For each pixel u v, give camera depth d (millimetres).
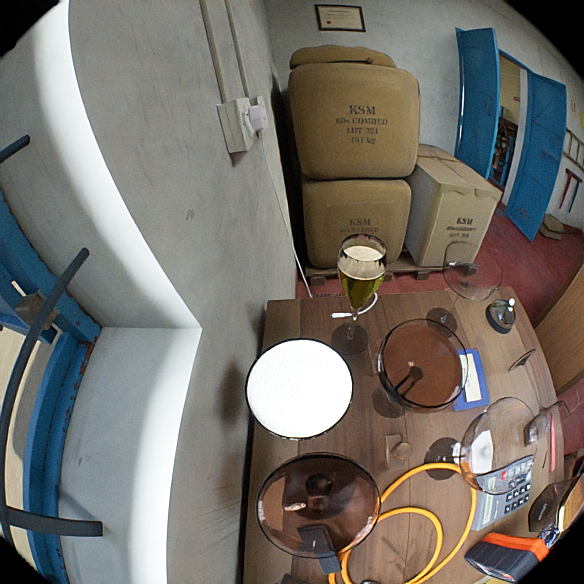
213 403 240
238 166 373
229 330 313
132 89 99
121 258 161
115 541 80
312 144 892
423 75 1015
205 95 219
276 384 218
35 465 99
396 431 289
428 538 152
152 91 122
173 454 151
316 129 834
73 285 192
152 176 150
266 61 721
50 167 88
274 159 821
